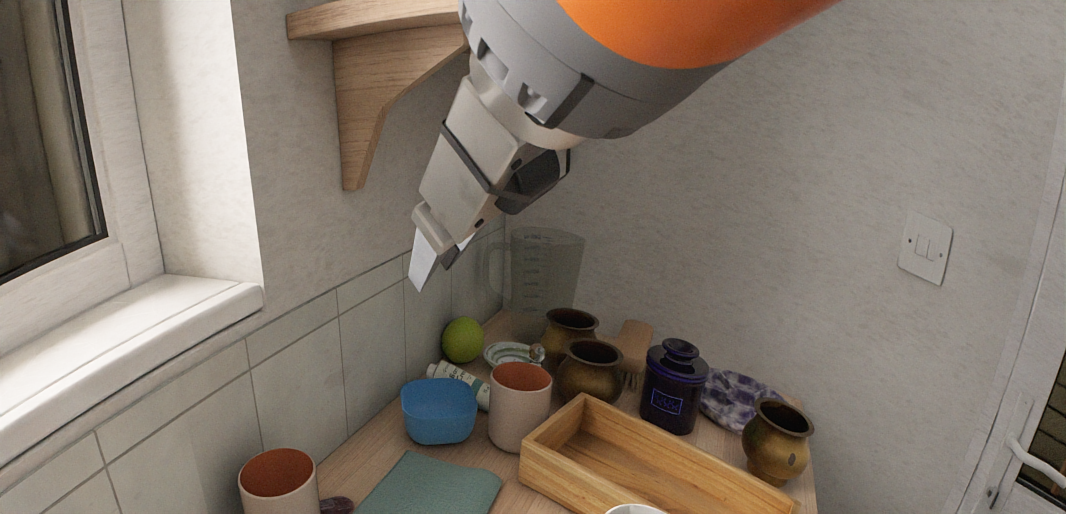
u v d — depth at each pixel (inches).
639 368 28.75
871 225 20.29
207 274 22.46
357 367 26.98
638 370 28.82
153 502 18.90
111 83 18.58
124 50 18.40
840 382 25.72
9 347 19.04
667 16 3.89
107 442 16.61
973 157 13.42
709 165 25.97
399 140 24.67
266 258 20.26
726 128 24.11
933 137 14.95
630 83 5.16
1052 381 13.62
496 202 10.02
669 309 32.24
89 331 19.24
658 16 3.95
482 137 8.31
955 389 19.58
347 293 24.60
